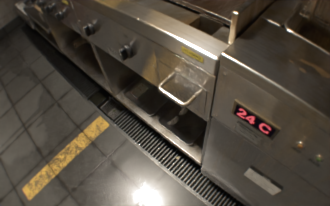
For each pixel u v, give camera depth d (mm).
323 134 320
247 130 483
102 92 1609
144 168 1151
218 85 454
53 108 1410
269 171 536
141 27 504
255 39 401
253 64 364
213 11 494
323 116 299
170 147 1213
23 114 1396
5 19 1983
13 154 1215
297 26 610
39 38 1917
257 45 392
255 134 470
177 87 583
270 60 368
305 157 391
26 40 1924
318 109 305
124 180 1116
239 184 741
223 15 483
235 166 662
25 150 1232
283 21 436
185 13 530
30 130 1317
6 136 1295
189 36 444
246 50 385
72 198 1060
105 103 1556
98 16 624
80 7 672
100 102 1561
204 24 528
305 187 458
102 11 582
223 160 696
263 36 406
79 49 1434
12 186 1087
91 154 1209
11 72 1669
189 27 461
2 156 1206
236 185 769
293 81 339
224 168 736
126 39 599
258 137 469
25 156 1207
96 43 792
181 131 1039
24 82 1579
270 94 363
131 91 1170
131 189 1087
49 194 1069
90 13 649
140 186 1095
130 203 1044
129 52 609
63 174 1141
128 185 1100
